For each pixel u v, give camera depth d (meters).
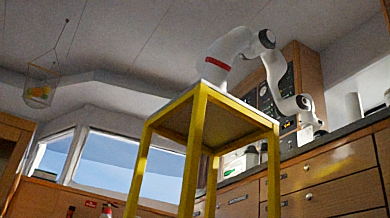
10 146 1.573
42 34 2.582
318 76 2.216
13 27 2.552
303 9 2.068
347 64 2.079
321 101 2.109
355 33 2.114
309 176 1.284
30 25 2.512
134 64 2.754
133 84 2.894
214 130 1.320
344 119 2.256
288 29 2.218
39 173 2.512
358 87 2.087
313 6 2.039
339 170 1.169
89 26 2.445
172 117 1.267
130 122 3.168
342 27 2.139
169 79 2.863
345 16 2.066
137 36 2.470
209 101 1.146
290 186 1.357
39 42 2.668
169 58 2.632
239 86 2.707
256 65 2.559
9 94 3.082
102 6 2.266
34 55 2.820
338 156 1.195
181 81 2.864
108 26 2.421
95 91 2.884
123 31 2.445
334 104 2.230
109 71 2.881
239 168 2.278
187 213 0.838
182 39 2.434
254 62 2.534
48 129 3.374
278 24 2.194
